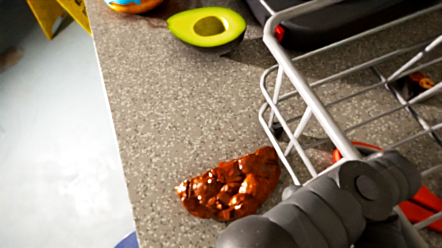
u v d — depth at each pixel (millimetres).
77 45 1574
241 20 256
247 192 183
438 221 183
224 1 328
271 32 128
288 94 226
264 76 175
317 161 220
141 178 222
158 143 237
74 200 1115
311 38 252
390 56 241
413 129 229
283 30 250
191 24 265
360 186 59
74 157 1213
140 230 202
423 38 279
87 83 1425
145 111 255
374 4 253
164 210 208
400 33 285
